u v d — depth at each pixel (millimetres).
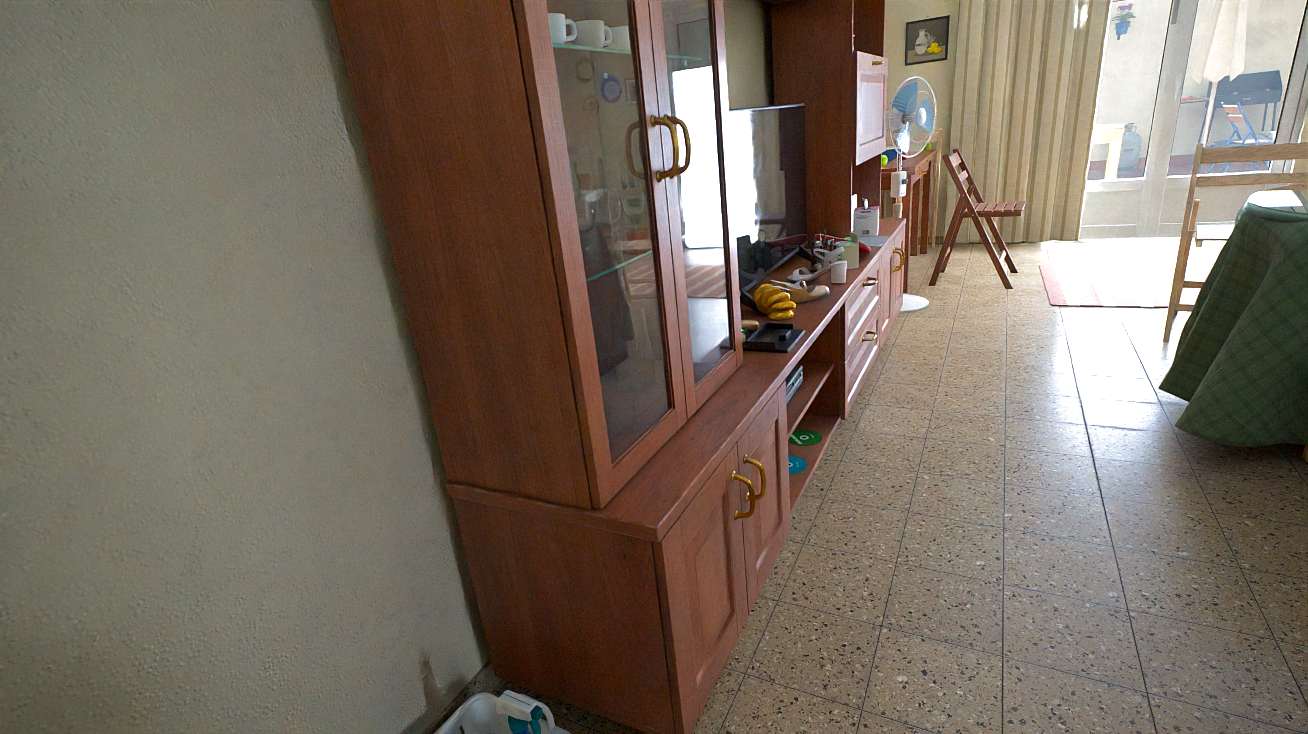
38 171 728
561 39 1059
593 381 1039
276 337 976
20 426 729
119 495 816
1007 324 3395
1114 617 1487
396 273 1162
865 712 1319
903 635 1497
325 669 1093
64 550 772
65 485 768
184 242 859
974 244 5257
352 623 1134
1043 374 2764
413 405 1218
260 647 991
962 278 4330
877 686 1375
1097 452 2145
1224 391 1929
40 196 730
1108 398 2497
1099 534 1760
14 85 706
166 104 831
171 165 840
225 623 942
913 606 1579
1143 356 2832
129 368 815
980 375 2821
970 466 2143
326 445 1063
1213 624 1443
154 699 869
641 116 1129
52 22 730
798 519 1963
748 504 1441
